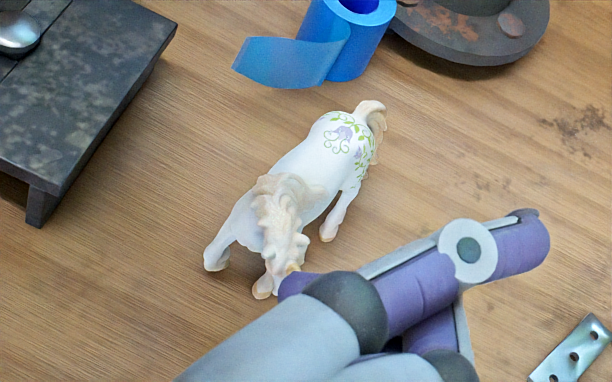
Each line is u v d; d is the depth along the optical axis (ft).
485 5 1.838
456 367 0.716
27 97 1.232
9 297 1.185
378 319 0.720
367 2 1.698
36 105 1.231
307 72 1.610
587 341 1.589
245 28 1.682
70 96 1.266
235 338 0.664
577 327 1.598
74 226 1.292
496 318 1.546
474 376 0.725
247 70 1.551
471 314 1.528
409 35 1.760
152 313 1.270
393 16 1.751
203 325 1.296
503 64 1.960
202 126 1.505
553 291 1.641
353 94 1.708
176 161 1.441
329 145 1.306
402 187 1.627
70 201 1.312
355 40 1.626
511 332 1.543
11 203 1.266
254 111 1.575
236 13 1.694
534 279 1.638
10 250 1.224
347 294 0.715
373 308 0.722
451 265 0.784
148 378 1.211
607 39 2.194
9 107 1.209
